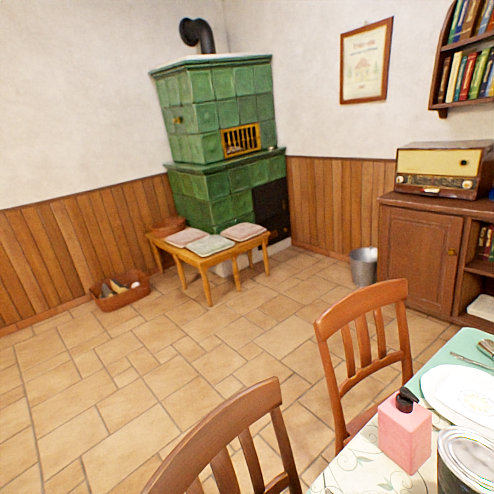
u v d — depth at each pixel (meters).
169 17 3.076
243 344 2.363
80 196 2.958
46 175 2.780
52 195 2.837
